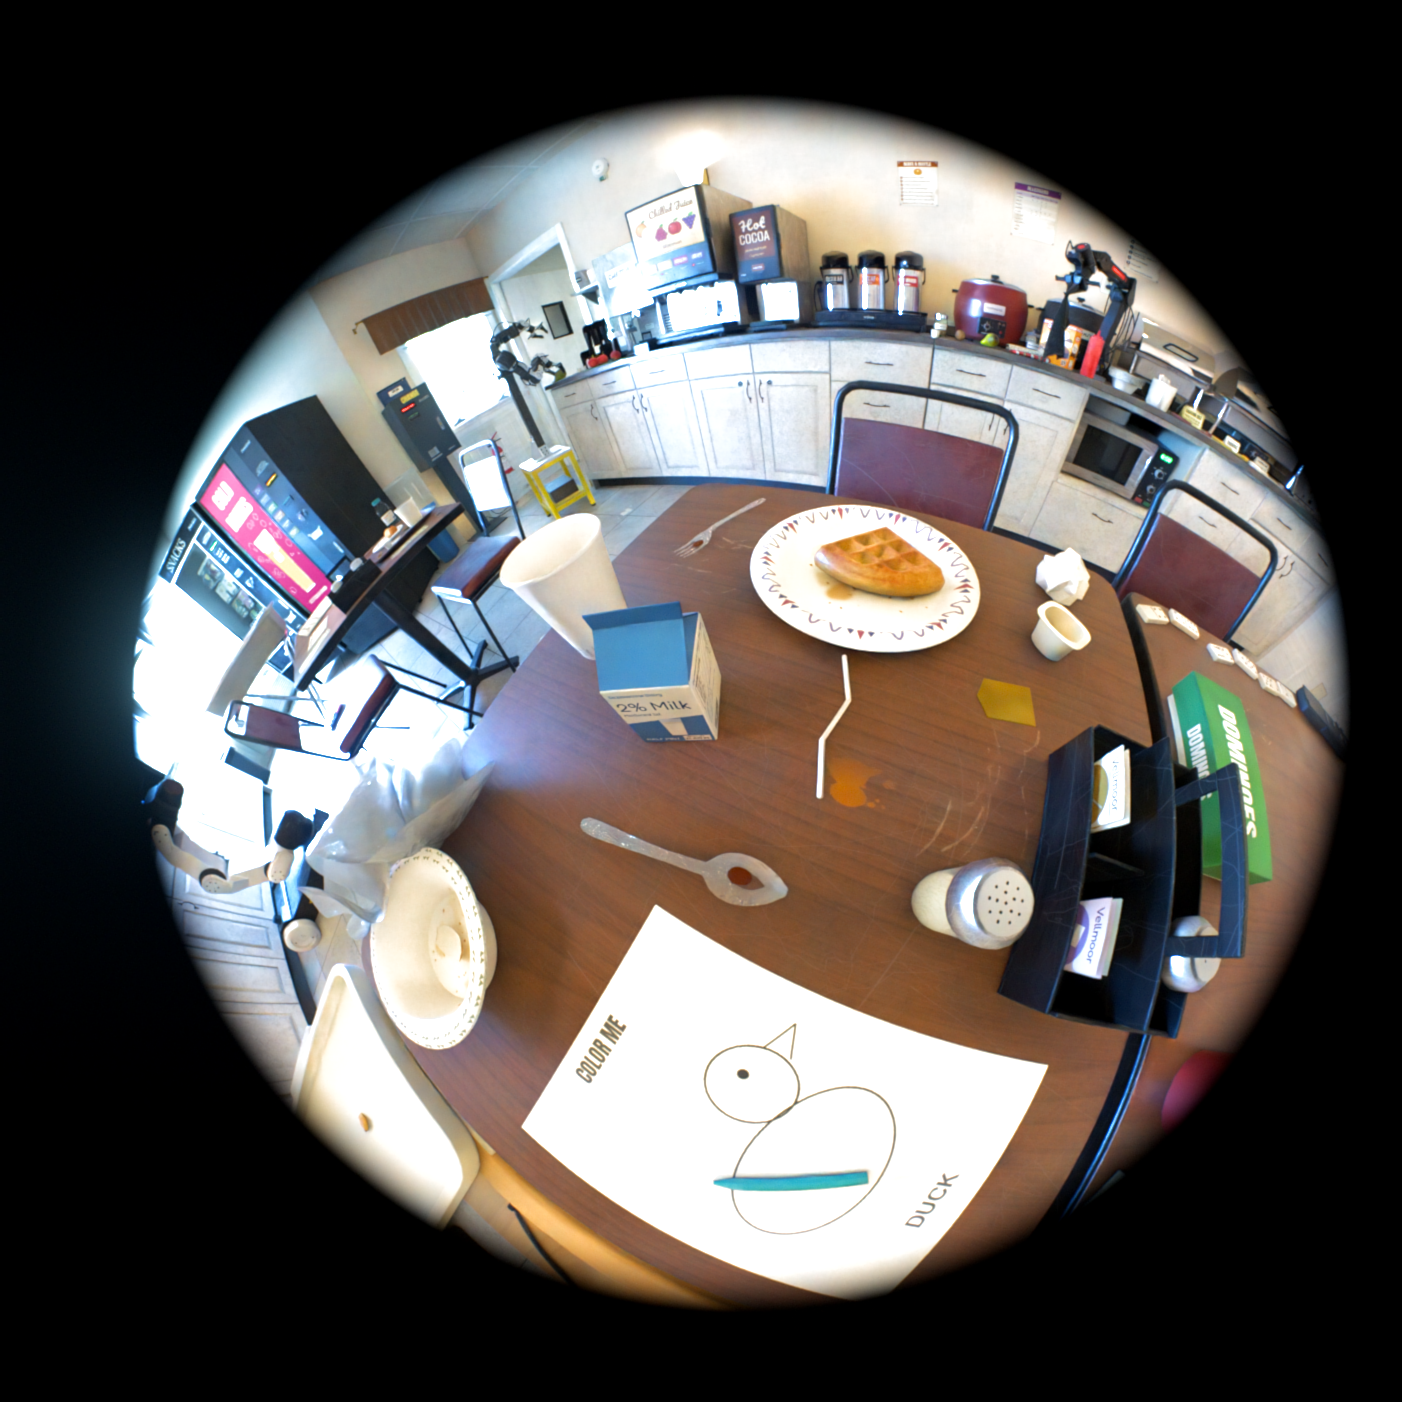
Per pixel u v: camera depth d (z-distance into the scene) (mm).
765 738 238
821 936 168
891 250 755
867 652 263
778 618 294
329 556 1220
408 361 1180
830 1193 77
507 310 1484
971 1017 126
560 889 199
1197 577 299
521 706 287
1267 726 133
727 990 158
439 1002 141
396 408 1214
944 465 479
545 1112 114
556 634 331
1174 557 317
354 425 1173
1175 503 658
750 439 1548
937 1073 112
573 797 234
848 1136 99
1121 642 229
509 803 238
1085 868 116
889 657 258
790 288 975
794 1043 137
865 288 891
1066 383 644
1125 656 220
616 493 2205
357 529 1353
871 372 1016
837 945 164
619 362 1306
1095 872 126
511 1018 151
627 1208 74
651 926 182
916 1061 119
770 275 854
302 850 841
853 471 572
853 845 193
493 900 197
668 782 231
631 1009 155
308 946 681
